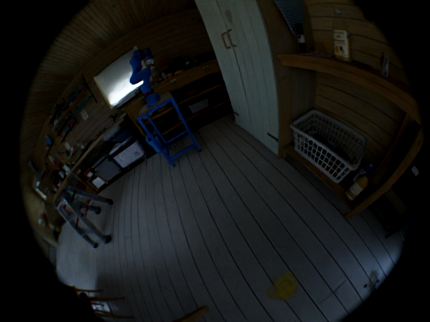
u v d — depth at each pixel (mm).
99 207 1340
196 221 910
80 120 1255
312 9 264
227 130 1657
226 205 944
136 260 700
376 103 315
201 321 285
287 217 728
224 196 1007
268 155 1166
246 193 968
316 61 330
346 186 576
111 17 401
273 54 500
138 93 1400
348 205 490
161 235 871
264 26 380
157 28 1107
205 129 1847
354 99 486
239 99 1157
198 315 277
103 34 578
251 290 441
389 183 179
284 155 1065
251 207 873
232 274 556
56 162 1095
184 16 1124
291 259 516
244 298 406
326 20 262
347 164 459
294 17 326
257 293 414
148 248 790
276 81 615
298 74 637
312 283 331
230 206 928
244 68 781
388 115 248
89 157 1692
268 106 816
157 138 1695
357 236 375
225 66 991
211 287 506
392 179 161
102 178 1612
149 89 1008
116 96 1454
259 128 1118
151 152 1903
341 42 200
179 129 2137
